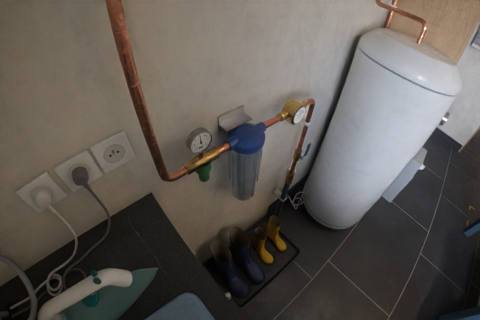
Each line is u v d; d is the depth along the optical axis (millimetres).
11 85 222
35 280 385
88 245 479
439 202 1719
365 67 782
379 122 819
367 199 1157
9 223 317
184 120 543
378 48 700
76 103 325
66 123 330
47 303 260
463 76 1855
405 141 811
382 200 1724
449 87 597
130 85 310
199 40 429
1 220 299
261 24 511
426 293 1165
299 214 1614
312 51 742
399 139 813
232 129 632
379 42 707
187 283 451
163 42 377
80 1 232
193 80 486
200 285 451
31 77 241
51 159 340
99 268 445
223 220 1113
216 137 675
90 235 498
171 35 379
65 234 454
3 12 161
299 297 1206
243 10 448
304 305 1172
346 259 1377
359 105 870
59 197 385
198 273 469
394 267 1321
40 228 387
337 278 1287
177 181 669
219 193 907
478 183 1915
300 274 1308
